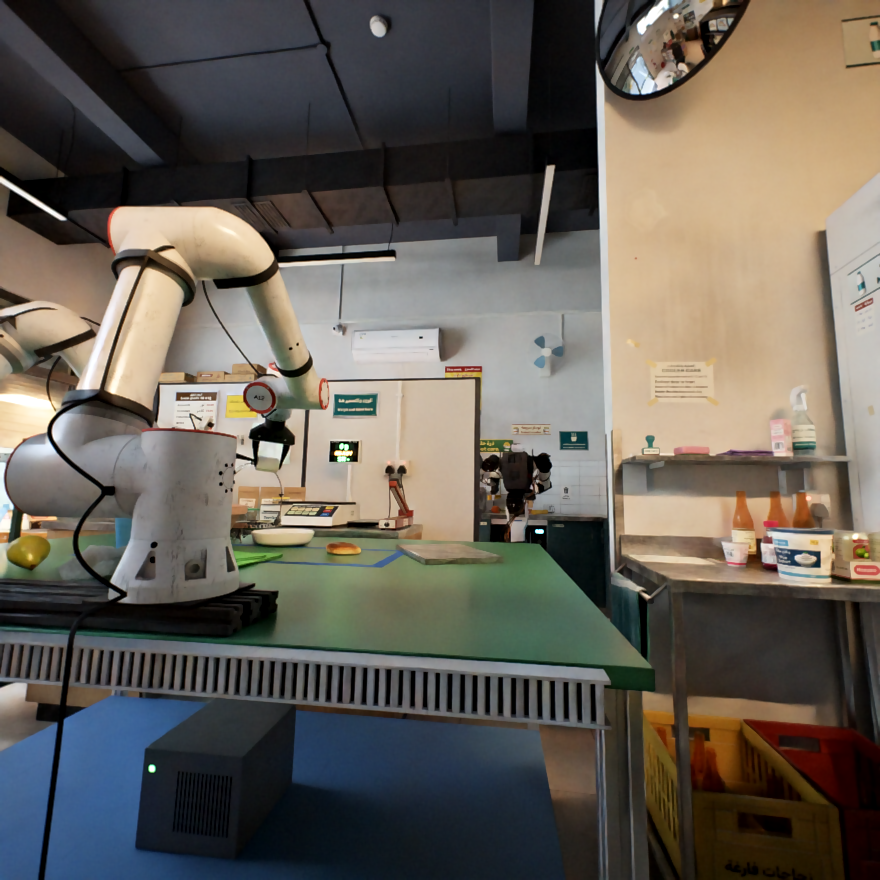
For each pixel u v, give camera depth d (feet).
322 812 3.733
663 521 5.017
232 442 2.021
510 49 8.821
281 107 11.438
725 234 5.320
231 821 3.272
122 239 2.362
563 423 15.586
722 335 5.180
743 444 5.001
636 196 5.531
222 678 1.532
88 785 4.034
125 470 1.823
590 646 1.662
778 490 4.893
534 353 16.042
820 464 4.715
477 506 7.701
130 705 5.547
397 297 17.064
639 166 5.574
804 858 3.198
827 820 3.206
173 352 18.144
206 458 1.889
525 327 16.209
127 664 1.581
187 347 18.082
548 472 11.951
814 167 5.272
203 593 1.796
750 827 3.717
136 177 11.934
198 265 2.431
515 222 14.277
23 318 3.039
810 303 5.089
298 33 9.613
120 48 10.034
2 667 1.641
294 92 11.007
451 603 2.296
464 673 1.430
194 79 10.729
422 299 16.909
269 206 11.620
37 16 8.784
